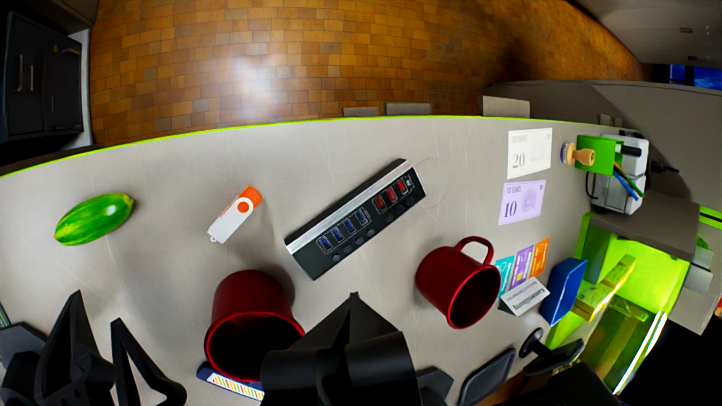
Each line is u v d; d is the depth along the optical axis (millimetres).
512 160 385
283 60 1083
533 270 494
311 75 1147
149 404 244
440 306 306
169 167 215
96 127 814
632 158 434
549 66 1778
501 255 429
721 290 388
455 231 368
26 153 628
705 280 291
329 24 1115
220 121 1044
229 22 949
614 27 1958
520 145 385
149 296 228
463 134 335
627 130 603
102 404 64
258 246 266
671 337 3318
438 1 1288
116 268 208
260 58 1043
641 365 3131
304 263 260
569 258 554
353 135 278
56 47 490
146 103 894
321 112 1207
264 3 981
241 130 235
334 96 1211
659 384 2476
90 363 69
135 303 222
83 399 57
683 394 1894
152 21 809
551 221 481
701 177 501
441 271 318
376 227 282
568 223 522
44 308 167
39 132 471
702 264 370
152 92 894
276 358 80
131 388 123
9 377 92
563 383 50
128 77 831
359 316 115
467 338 456
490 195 381
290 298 293
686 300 540
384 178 277
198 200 232
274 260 276
